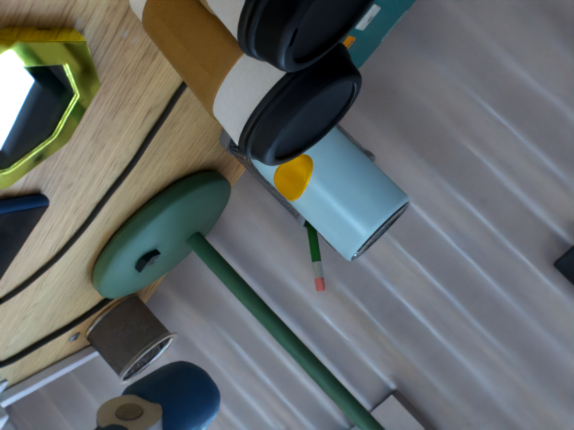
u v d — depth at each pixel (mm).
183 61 297
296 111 275
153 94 411
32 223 397
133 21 337
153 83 400
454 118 594
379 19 495
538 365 593
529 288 584
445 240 623
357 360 690
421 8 584
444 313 627
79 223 472
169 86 418
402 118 608
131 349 723
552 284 568
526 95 559
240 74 279
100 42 330
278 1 198
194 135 506
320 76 275
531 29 534
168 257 612
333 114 317
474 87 566
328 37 240
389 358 665
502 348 601
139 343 661
